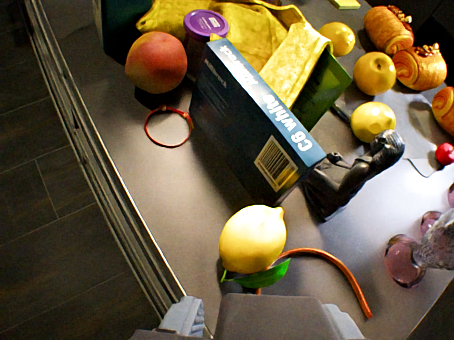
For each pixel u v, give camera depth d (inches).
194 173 15.42
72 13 18.62
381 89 19.93
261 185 14.32
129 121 15.88
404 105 22.18
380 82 19.43
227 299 3.73
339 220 16.19
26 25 53.03
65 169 50.76
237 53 13.19
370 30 24.19
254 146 13.47
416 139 20.76
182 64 15.51
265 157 13.16
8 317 38.05
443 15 54.15
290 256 14.62
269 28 18.35
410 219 17.44
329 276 14.60
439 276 16.10
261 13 19.23
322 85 14.43
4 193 46.04
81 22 18.39
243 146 14.16
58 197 48.31
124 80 17.01
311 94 15.03
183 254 13.49
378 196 17.60
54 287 42.00
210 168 15.77
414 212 17.77
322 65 14.20
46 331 38.82
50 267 43.13
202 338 4.24
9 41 60.09
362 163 12.24
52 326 39.39
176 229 13.93
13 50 59.24
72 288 42.67
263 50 18.63
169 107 16.67
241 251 11.99
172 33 17.00
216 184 15.44
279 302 3.67
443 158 19.75
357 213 16.68
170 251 13.41
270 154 12.79
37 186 48.15
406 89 23.36
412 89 23.64
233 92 13.02
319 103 15.03
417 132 21.16
